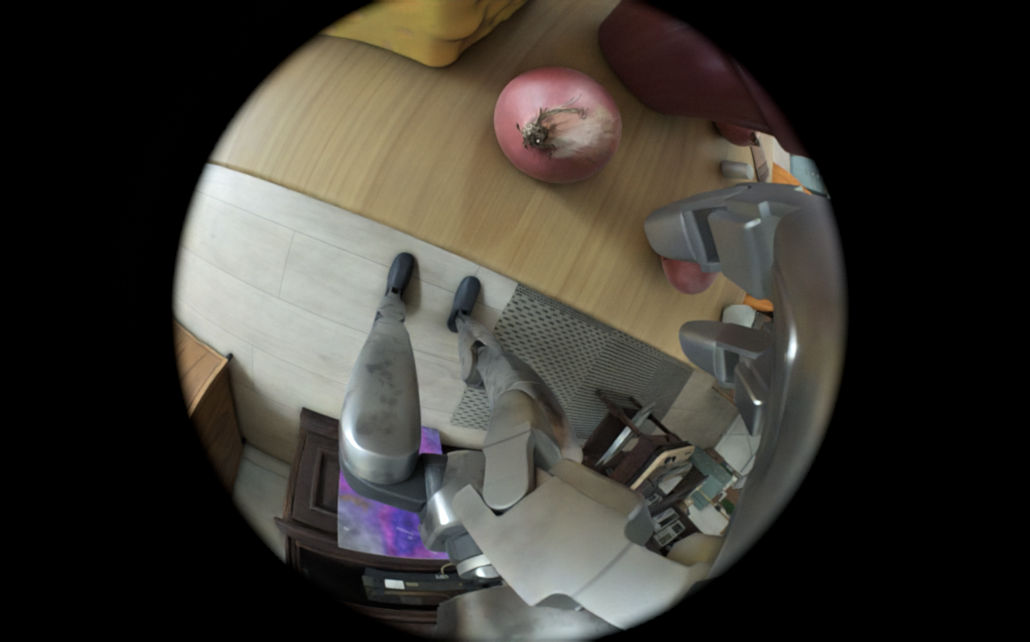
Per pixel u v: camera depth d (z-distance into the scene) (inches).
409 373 12.35
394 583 17.38
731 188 2.26
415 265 32.49
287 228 24.29
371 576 16.83
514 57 3.57
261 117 2.19
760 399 2.12
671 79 3.02
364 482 7.86
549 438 2.74
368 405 9.45
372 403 9.62
